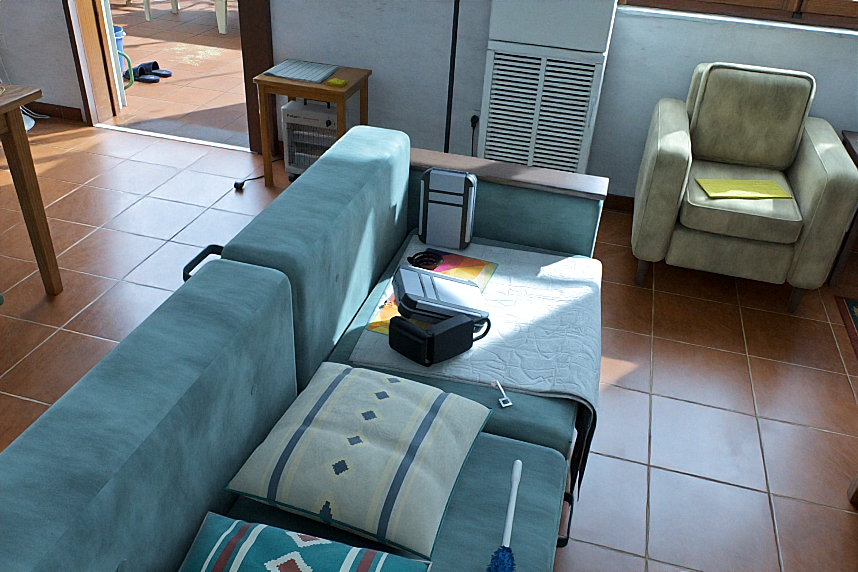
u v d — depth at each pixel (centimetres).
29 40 394.3
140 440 108.2
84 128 403.0
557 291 205.6
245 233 161.4
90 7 386.2
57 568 92.5
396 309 194.1
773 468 210.8
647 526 190.6
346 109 343.0
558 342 183.6
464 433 141.4
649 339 261.7
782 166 287.5
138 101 444.4
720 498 200.1
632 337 262.2
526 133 312.0
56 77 401.8
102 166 362.0
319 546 115.5
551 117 305.9
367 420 137.1
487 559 129.8
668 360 251.8
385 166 201.6
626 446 215.2
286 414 142.2
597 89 294.1
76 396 114.2
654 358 252.3
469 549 131.4
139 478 107.2
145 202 331.5
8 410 214.3
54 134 393.5
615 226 336.0
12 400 218.0
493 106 309.8
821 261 261.1
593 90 294.7
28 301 261.4
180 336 128.6
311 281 160.9
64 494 97.9
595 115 307.7
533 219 227.8
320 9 341.5
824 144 270.2
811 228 257.4
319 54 353.0
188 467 121.4
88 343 242.9
